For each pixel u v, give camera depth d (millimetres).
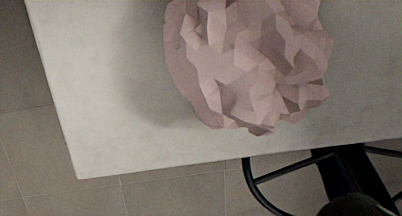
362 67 220
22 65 1230
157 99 246
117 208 1523
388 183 1348
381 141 1257
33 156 1420
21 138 1382
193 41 182
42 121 1338
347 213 67
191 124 254
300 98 190
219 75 182
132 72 238
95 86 245
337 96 232
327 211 70
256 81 177
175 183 1436
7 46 1199
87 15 220
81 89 247
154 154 269
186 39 183
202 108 202
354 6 201
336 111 238
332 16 206
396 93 226
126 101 249
